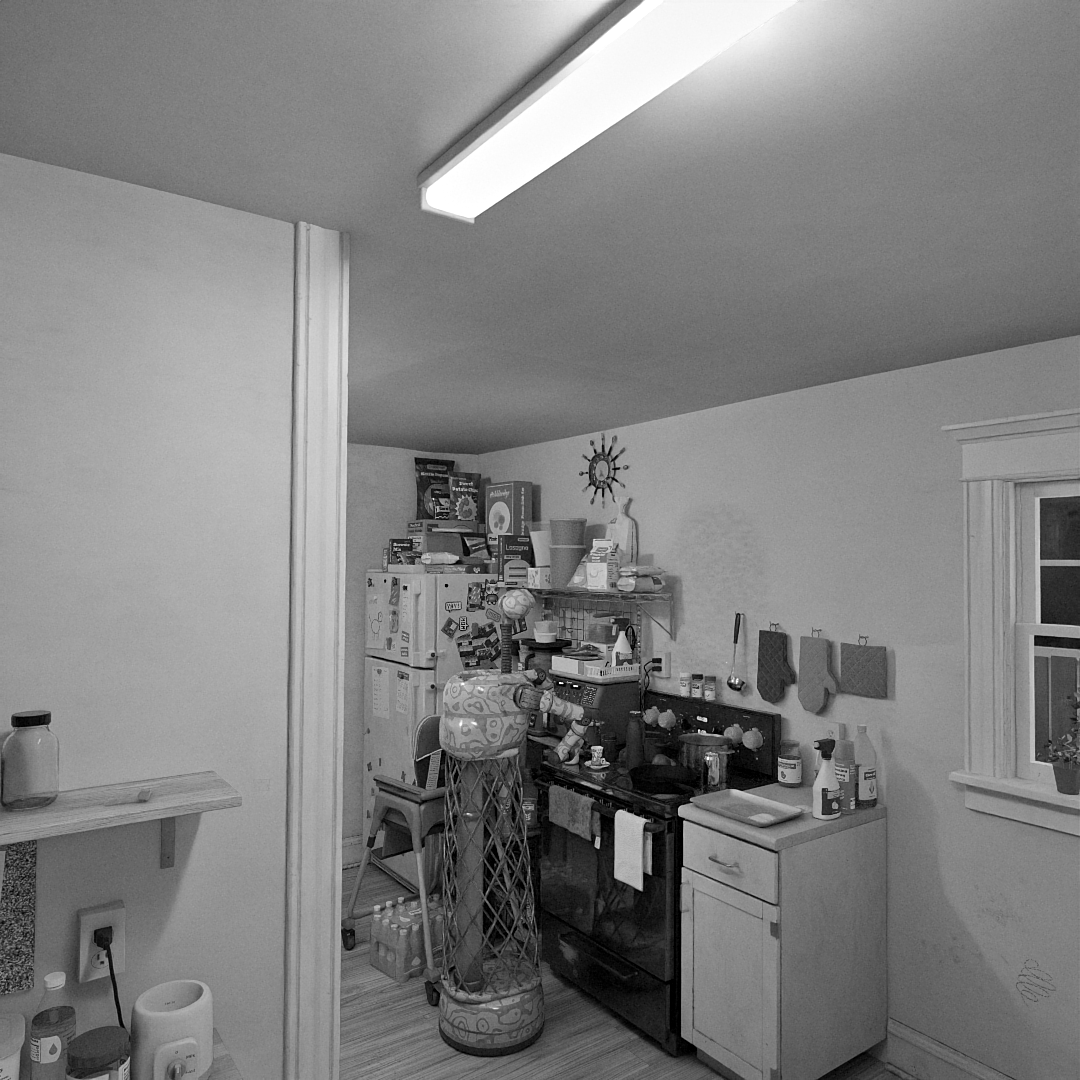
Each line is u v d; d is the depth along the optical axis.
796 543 3.226
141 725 1.487
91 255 1.451
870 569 2.960
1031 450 2.500
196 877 1.538
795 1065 2.563
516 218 1.633
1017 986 2.524
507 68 1.135
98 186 1.460
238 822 1.584
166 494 1.518
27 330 1.393
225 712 1.573
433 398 3.410
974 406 2.666
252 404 1.612
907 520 2.848
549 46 1.086
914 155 1.371
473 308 2.223
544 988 3.363
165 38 1.075
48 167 1.415
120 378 1.476
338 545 1.692
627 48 1.006
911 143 1.330
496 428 4.199
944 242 1.736
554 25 1.044
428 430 4.254
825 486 3.122
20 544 1.382
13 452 1.378
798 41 1.071
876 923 2.832
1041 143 1.332
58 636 1.413
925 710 2.782
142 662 1.489
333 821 1.678
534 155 1.258
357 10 1.020
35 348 1.399
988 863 2.602
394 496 4.897
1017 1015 2.522
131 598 1.480
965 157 1.378
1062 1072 2.417
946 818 2.715
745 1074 2.614
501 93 1.196
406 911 3.615
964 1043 2.653
